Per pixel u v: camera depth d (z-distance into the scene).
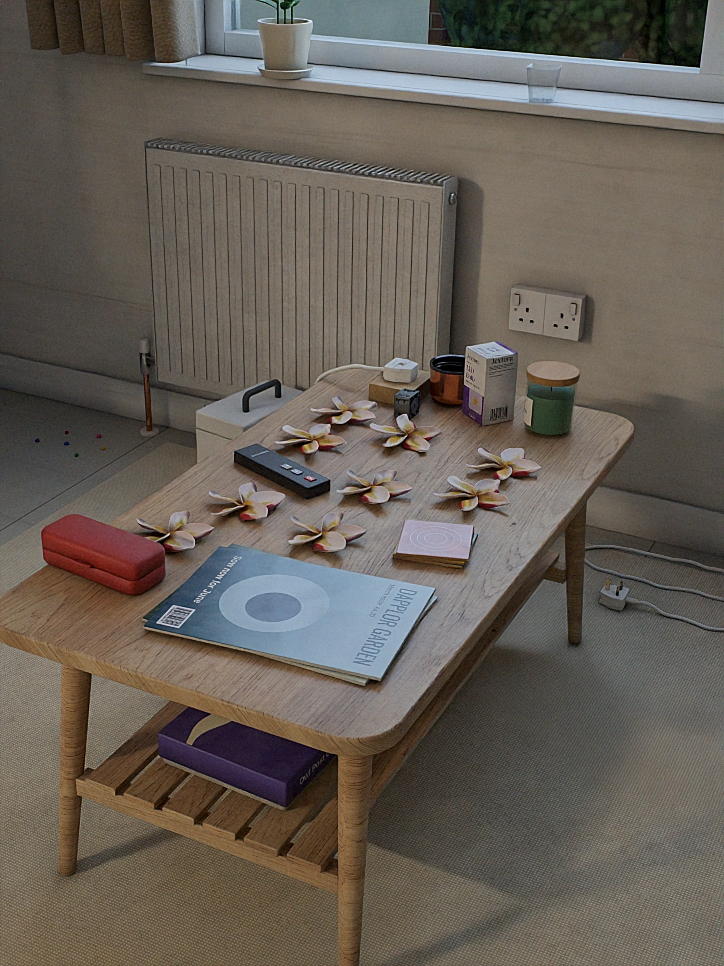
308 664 1.462
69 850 1.732
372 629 1.524
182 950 1.635
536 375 2.023
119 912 1.691
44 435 3.072
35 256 3.123
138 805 1.652
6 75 2.952
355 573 1.641
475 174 2.532
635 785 1.943
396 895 1.729
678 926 1.688
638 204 2.409
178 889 1.731
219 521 1.782
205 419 2.585
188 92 2.753
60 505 2.748
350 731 1.363
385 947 1.646
